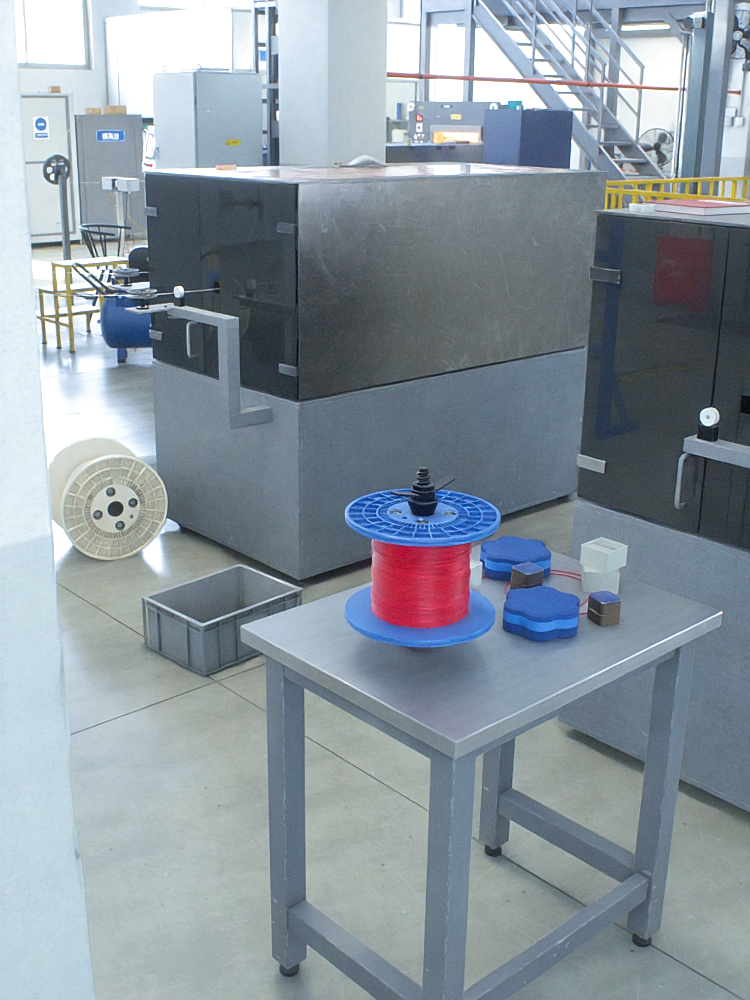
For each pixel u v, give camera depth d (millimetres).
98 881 2496
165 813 2747
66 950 1249
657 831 2209
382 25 8760
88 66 16204
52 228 13935
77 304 9818
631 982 2219
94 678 3396
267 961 2267
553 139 10713
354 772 2932
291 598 3606
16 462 1066
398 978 1981
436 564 1812
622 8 13423
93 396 6719
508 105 10698
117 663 3490
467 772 1733
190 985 2199
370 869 2553
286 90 8921
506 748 2508
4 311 1021
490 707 1742
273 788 2096
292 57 8789
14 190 999
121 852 2597
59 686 1168
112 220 14450
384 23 8768
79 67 16141
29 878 1192
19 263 1020
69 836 1219
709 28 11123
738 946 2316
